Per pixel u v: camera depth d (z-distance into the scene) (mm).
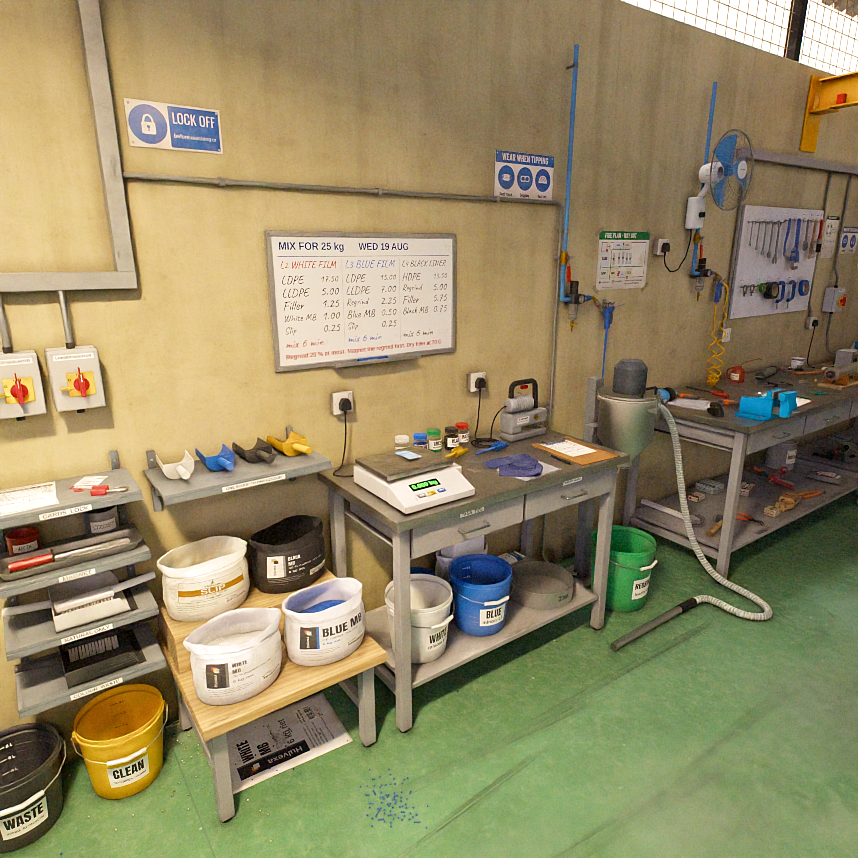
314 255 2241
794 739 2242
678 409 3305
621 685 2516
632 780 2067
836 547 3686
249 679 1847
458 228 2601
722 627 2904
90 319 1882
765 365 4429
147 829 1900
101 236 1850
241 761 2147
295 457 2176
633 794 2014
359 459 2260
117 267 1849
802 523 4011
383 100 2277
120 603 1878
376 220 2369
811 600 3129
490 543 3155
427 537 2093
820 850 1831
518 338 2947
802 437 5065
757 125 3701
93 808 1973
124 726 2176
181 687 1937
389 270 2437
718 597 3155
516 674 2582
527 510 2365
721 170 3383
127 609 1895
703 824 1911
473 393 2858
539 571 2995
